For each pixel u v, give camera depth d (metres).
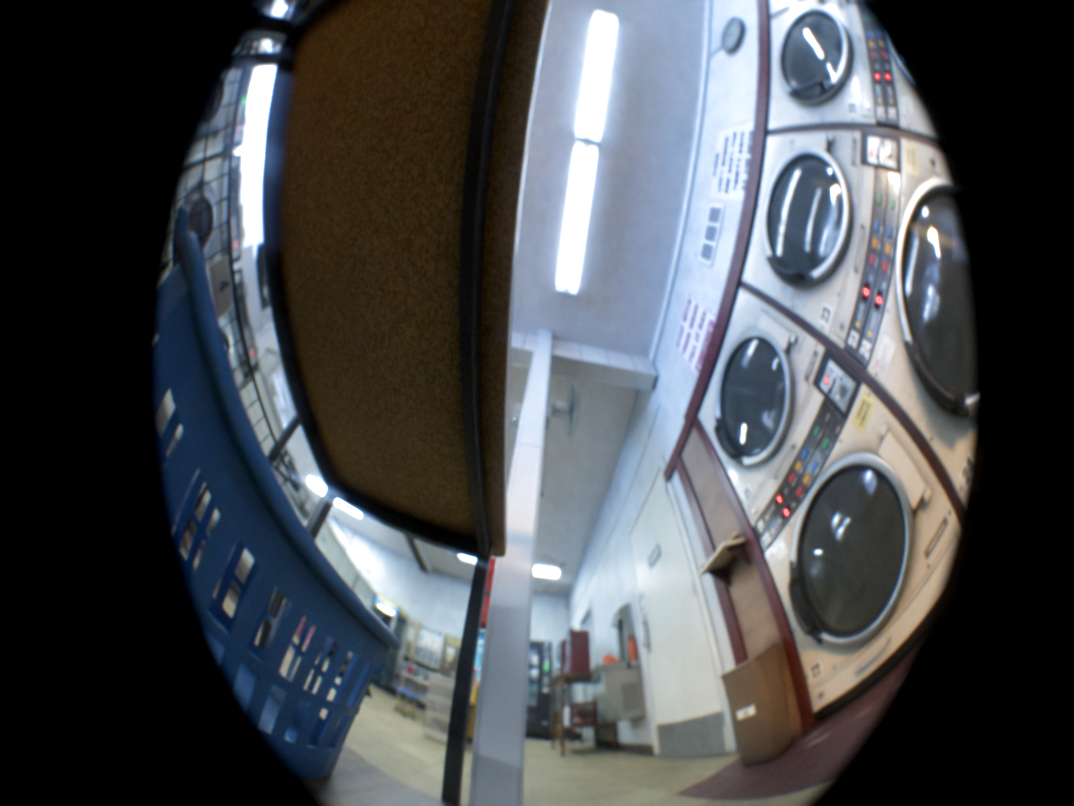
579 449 3.476
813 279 0.700
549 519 4.151
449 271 0.358
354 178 0.276
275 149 0.177
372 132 0.250
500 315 0.389
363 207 0.300
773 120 0.818
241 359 0.695
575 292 2.451
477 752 0.342
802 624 0.440
